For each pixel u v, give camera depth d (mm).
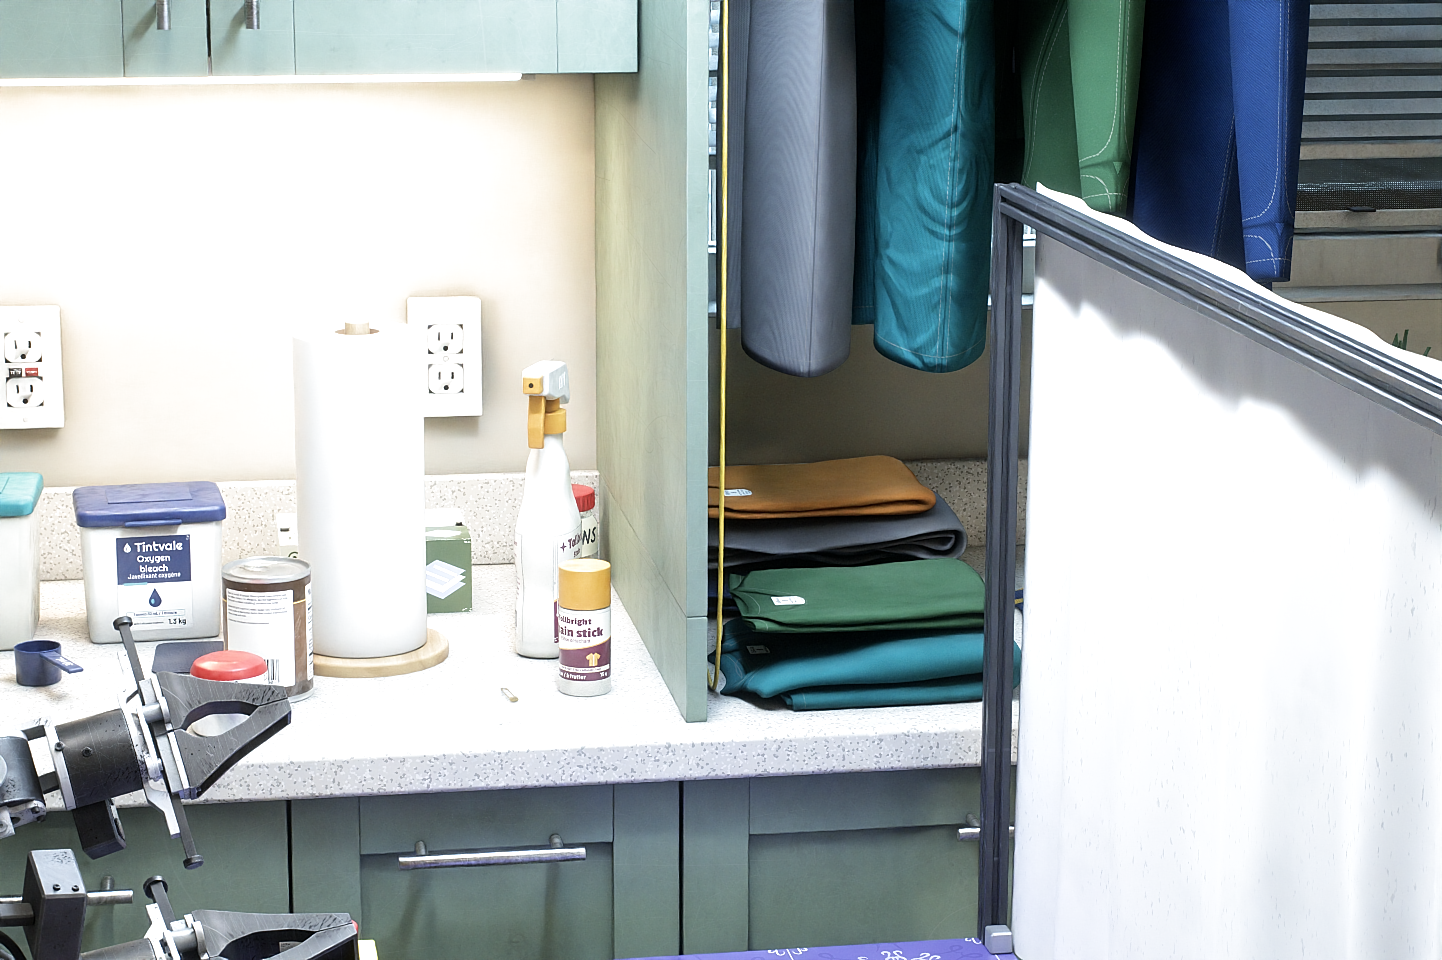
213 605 2850
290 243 3048
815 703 2636
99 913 2542
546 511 2770
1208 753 2106
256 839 2550
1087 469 2318
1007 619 2501
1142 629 2192
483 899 2601
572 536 2787
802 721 2611
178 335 3049
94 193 3007
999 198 2429
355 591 2736
